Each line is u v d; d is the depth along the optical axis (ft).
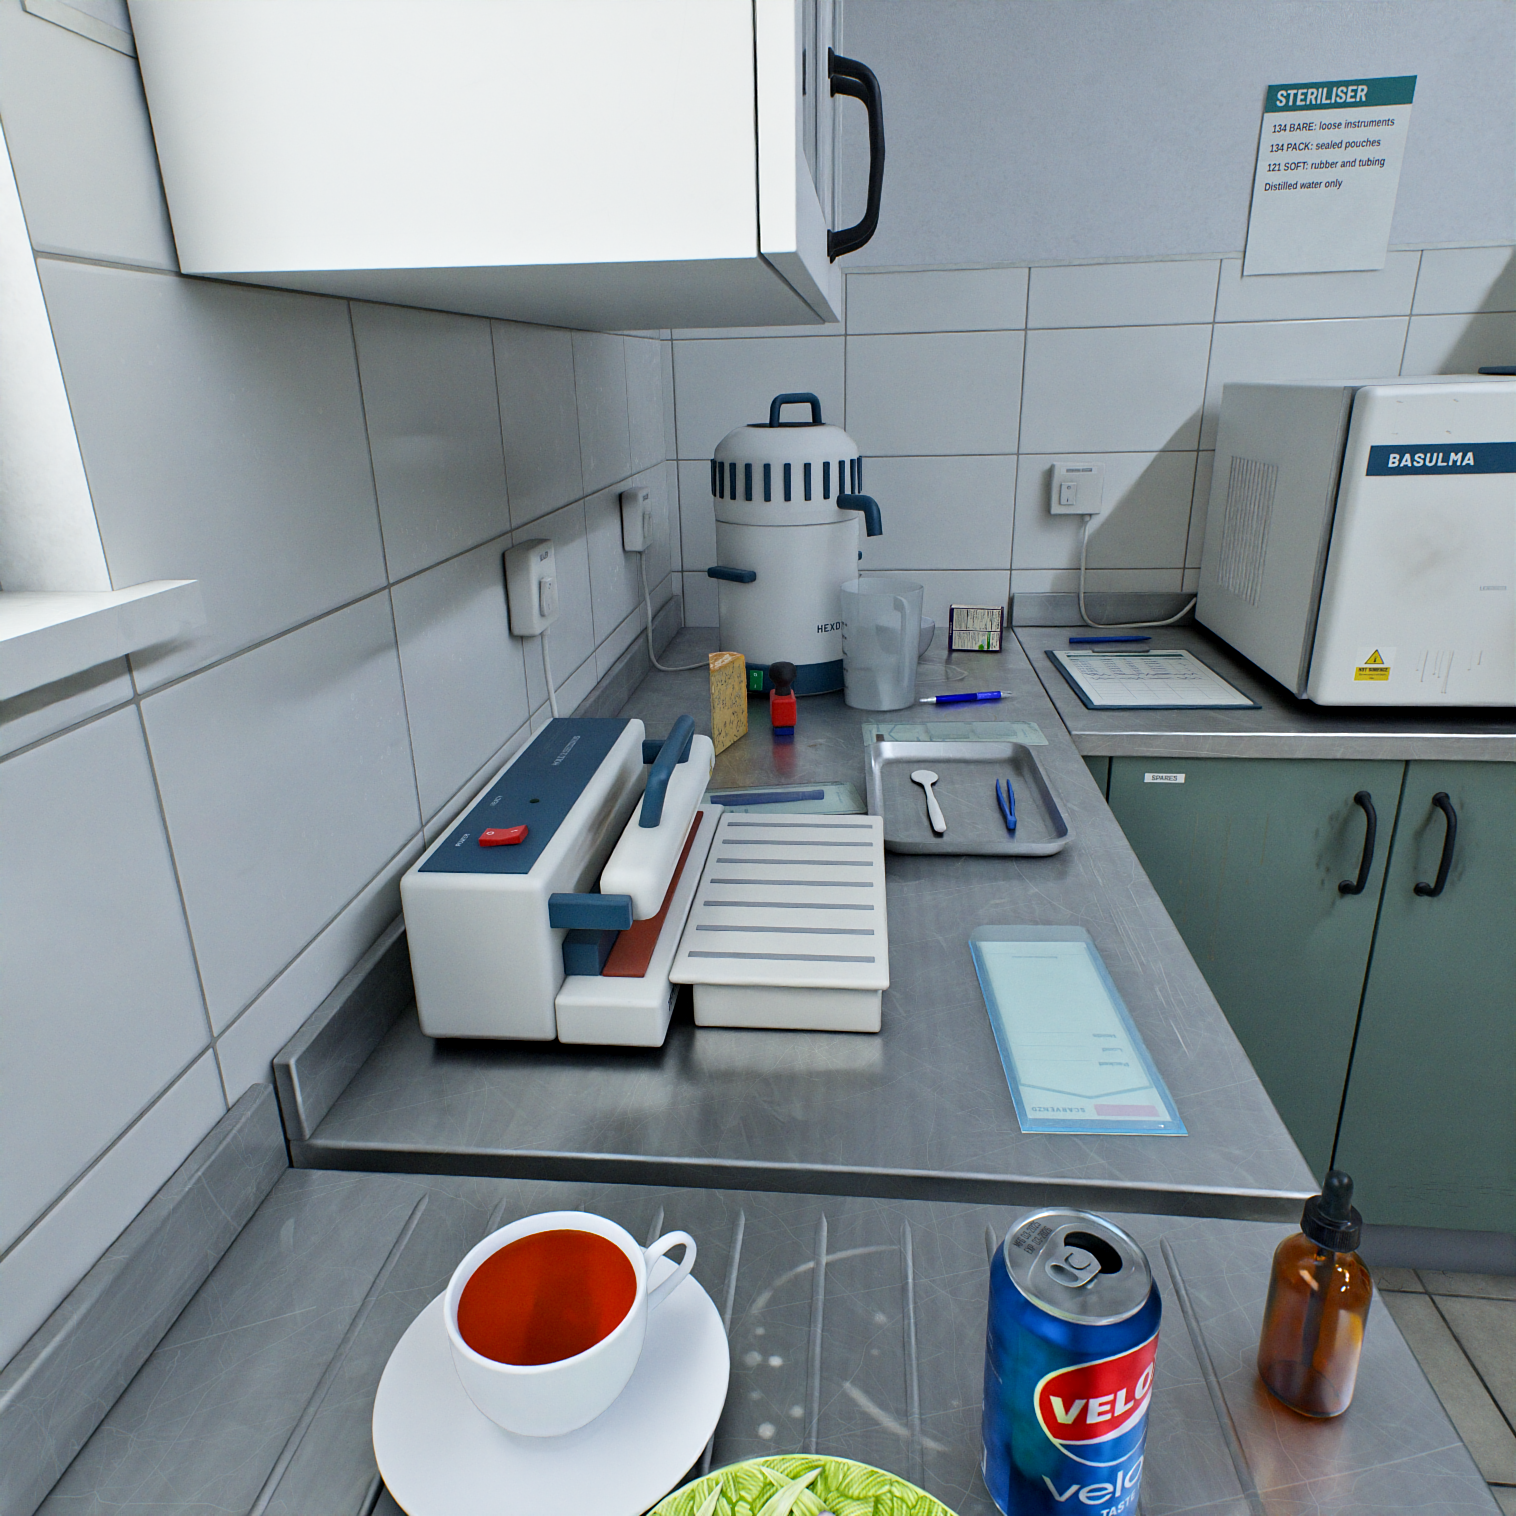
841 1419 1.615
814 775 4.156
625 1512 1.424
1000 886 3.236
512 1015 2.455
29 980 1.559
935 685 5.293
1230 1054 2.435
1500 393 4.103
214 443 1.976
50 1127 1.605
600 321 3.788
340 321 2.439
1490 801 4.578
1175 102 5.533
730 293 2.558
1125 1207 2.076
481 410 3.325
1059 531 6.293
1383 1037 4.997
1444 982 4.875
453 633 3.118
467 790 3.243
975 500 6.281
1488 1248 5.514
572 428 4.349
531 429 3.820
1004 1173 2.092
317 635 2.348
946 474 6.248
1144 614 6.347
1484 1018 4.915
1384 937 4.831
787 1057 2.455
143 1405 1.672
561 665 4.229
